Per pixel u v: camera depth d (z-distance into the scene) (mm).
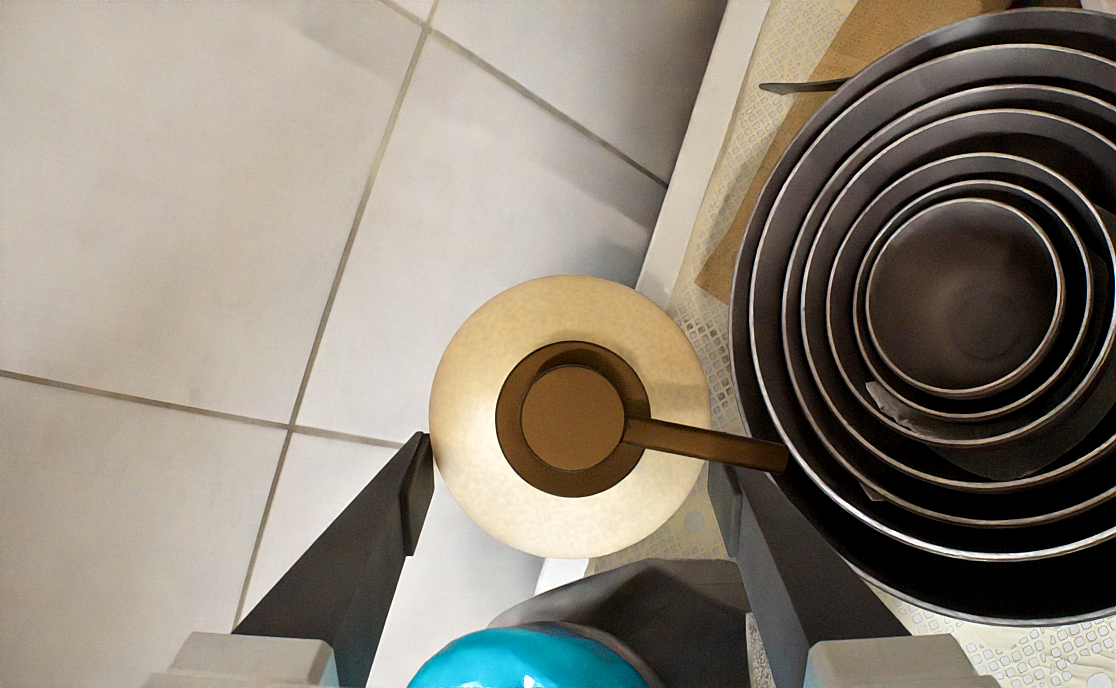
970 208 301
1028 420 301
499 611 543
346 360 407
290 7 338
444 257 438
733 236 429
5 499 295
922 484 297
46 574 313
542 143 470
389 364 428
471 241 449
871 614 129
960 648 115
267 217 356
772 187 297
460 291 452
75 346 305
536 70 452
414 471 185
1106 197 274
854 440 300
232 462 372
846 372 298
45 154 279
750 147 434
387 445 441
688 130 462
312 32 349
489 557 522
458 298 452
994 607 241
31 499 303
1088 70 243
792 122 419
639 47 510
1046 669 301
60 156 283
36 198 280
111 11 283
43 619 315
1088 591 238
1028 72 263
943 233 317
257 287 361
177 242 328
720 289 428
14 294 282
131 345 323
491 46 425
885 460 268
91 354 311
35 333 292
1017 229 295
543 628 271
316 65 355
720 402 416
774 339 301
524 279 486
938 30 263
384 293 415
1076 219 276
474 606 523
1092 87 251
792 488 277
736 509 176
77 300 302
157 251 322
